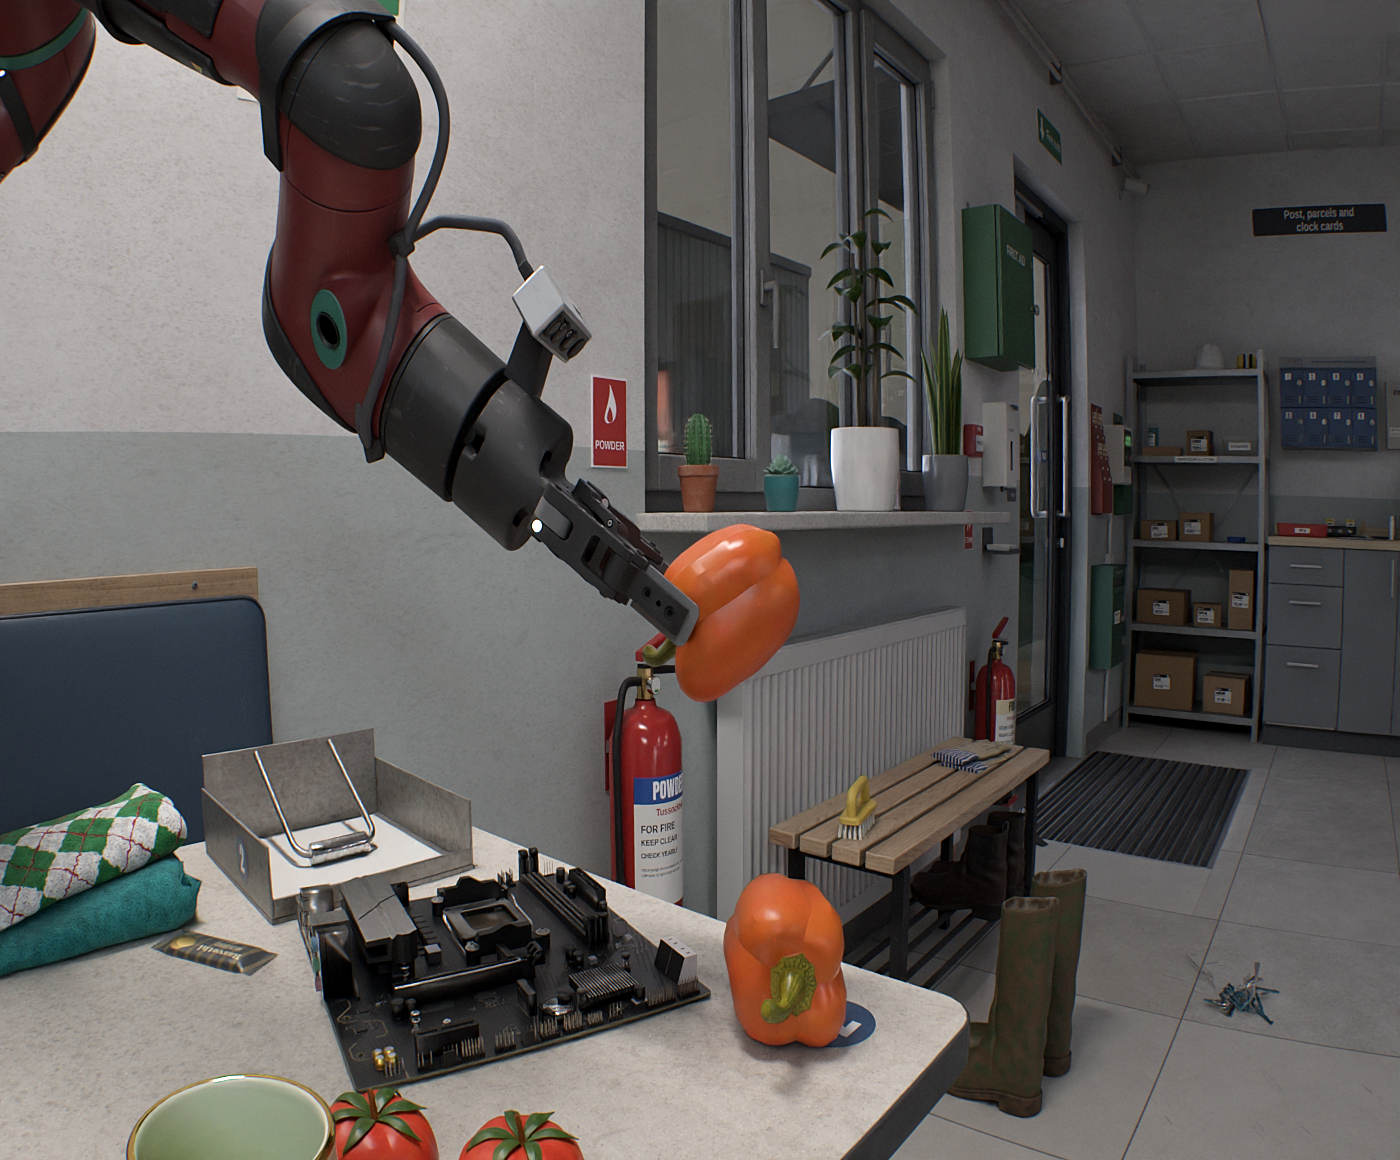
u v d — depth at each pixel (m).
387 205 0.516
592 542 0.558
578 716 1.778
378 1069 0.482
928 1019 0.548
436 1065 0.492
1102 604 4.464
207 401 1.192
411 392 0.549
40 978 0.528
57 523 1.029
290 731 1.312
